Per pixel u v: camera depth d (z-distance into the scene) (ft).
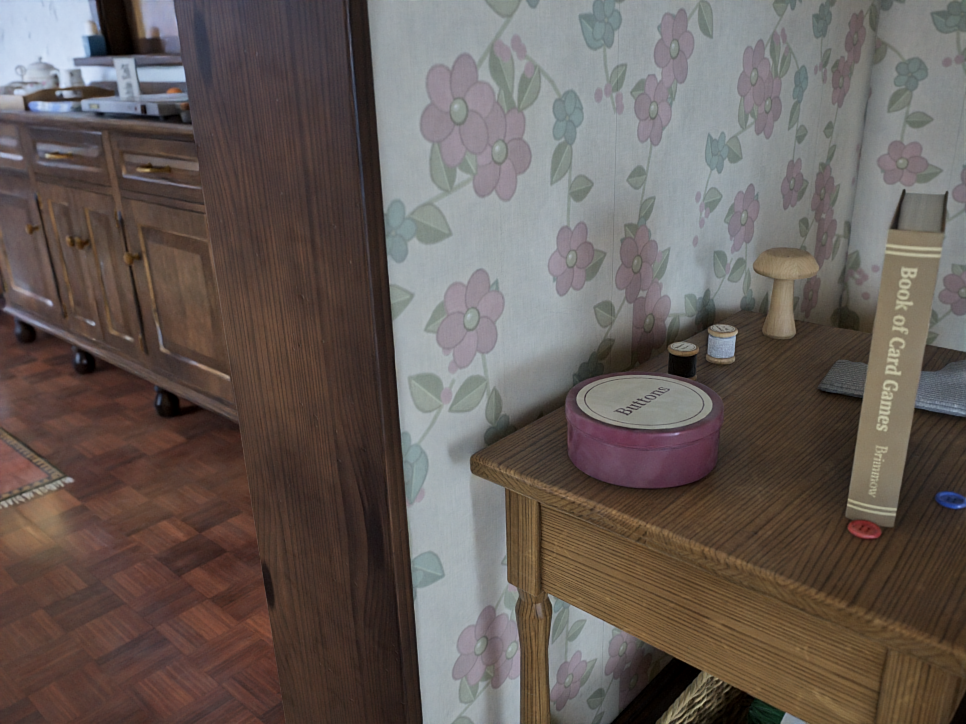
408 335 2.206
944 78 4.100
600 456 2.131
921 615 1.626
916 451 2.256
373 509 2.299
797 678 1.903
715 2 2.992
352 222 1.988
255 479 2.728
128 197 7.115
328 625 2.684
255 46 2.042
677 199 3.106
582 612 3.278
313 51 1.901
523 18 2.262
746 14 3.182
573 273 2.710
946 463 2.188
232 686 4.621
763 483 2.123
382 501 2.257
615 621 2.251
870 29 4.163
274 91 2.044
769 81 3.452
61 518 6.369
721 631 2.013
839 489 2.083
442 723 2.729
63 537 6.116
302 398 2.380
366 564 2.411
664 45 2.808
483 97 2.215
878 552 1.827
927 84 4.157
